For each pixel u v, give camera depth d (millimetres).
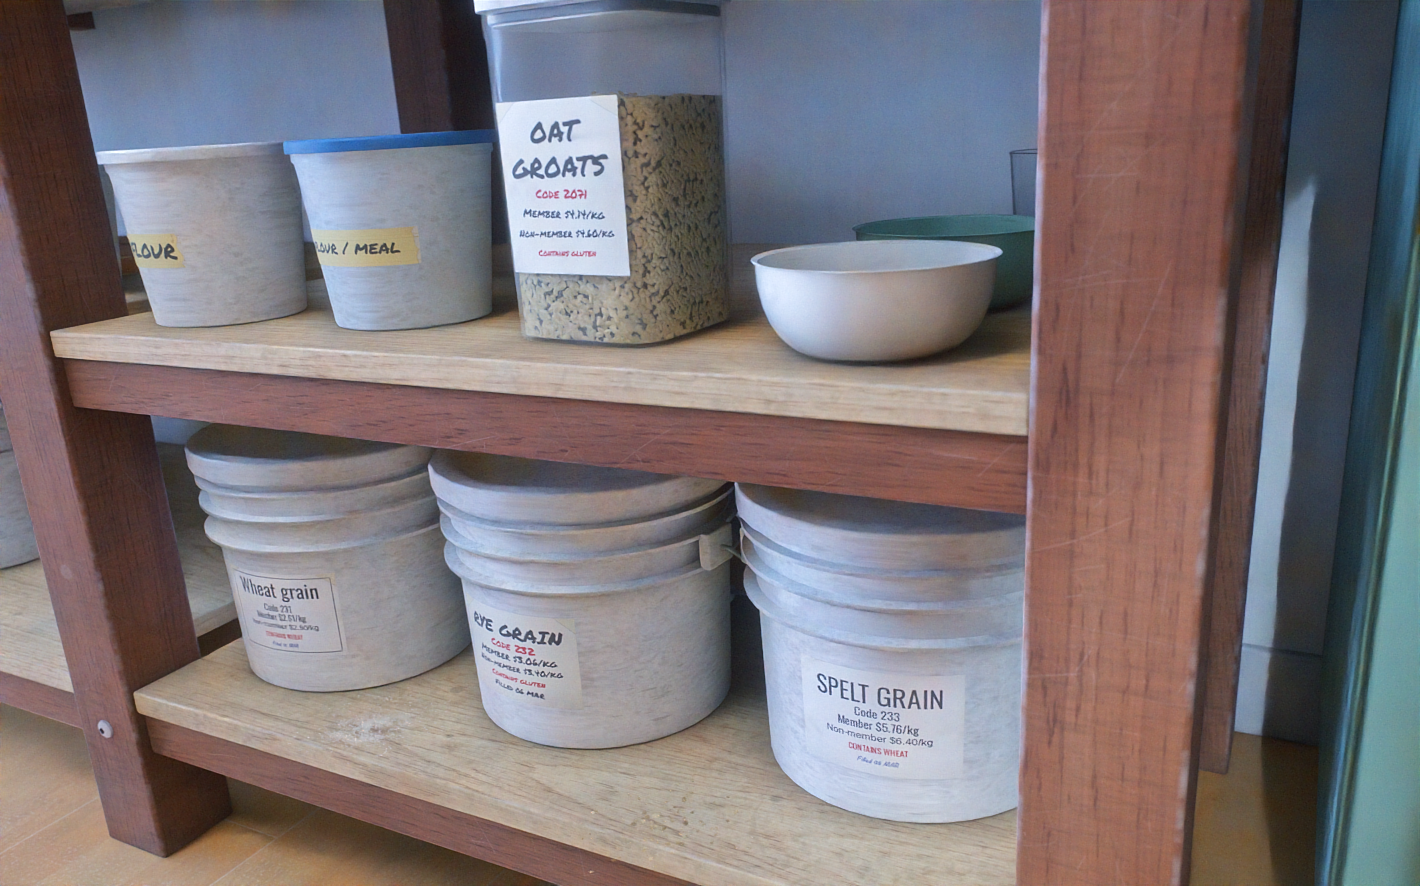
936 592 601
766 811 673
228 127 1392
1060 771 506
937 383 494
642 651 731
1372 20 814
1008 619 614
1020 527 588
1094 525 466
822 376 519
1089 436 456
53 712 943
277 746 796
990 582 602
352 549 803
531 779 720
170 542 884
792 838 647
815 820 662
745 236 1102
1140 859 500
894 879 608
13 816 981
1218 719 926
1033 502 476
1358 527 612
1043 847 521
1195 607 456
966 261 580
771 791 693
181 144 1441
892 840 640
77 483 813
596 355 595
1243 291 825
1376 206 813
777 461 541
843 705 643
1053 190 435
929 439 500
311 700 837
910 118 992
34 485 838
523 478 726
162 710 854
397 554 829
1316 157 855
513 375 596
